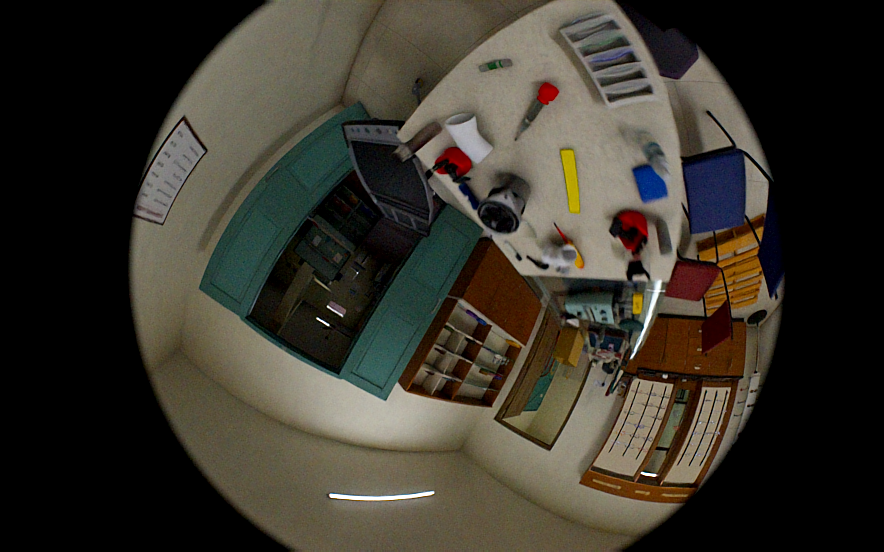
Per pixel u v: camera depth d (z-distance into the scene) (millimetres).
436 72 786
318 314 5392
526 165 332
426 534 402
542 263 596
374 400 1563
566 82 153
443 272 1888
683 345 950
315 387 1209
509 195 303
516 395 2639
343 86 980
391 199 1070
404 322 1665
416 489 1031
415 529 440
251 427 508
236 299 770
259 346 919
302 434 958
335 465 856
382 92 1034
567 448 1429
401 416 1737
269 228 950
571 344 884
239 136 413
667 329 1230
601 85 122
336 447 1117
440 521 613
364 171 936
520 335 2562
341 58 610
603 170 242
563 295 973
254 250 874
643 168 179
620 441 1000
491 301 2141
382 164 815
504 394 2626
